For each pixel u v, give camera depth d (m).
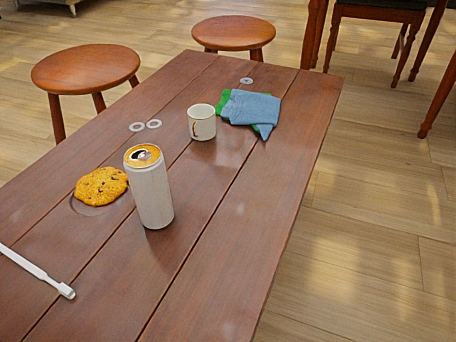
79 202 0.589
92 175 0.629
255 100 0.809
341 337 0.820
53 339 0.413
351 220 1.099
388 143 1.414
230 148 0.701
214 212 0.572
